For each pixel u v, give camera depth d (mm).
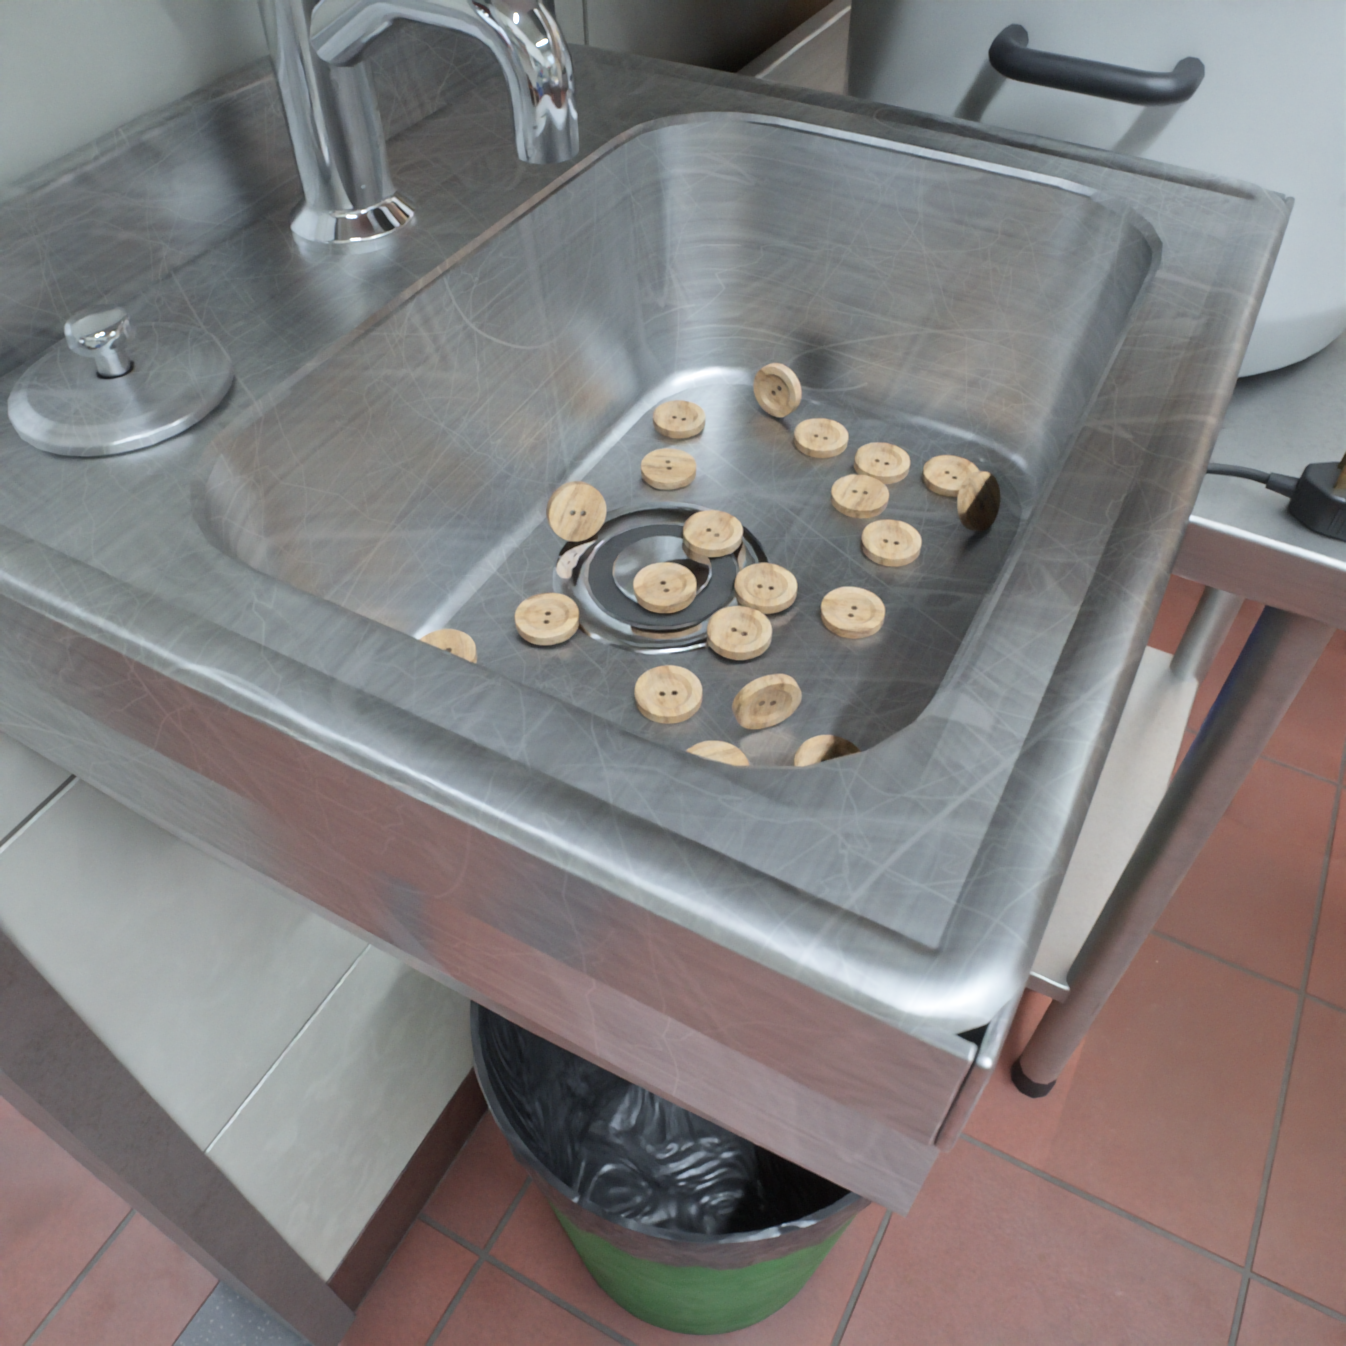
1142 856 784
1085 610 280
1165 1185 1012
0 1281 962
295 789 278
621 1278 798
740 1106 280
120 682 289
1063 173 446
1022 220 457
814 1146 274
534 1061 867
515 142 351
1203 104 499
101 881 498
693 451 524
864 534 477
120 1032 545
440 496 434
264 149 413
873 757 250
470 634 446
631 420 539
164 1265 973
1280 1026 1113
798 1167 1024
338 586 397
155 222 383
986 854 232
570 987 282
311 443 366
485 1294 959
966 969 214
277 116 413
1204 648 1120
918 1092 223
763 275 529
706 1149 1036
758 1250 632
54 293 359
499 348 439
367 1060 800
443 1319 946
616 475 512
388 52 451
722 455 522
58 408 330
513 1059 807
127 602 282
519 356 453
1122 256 432
